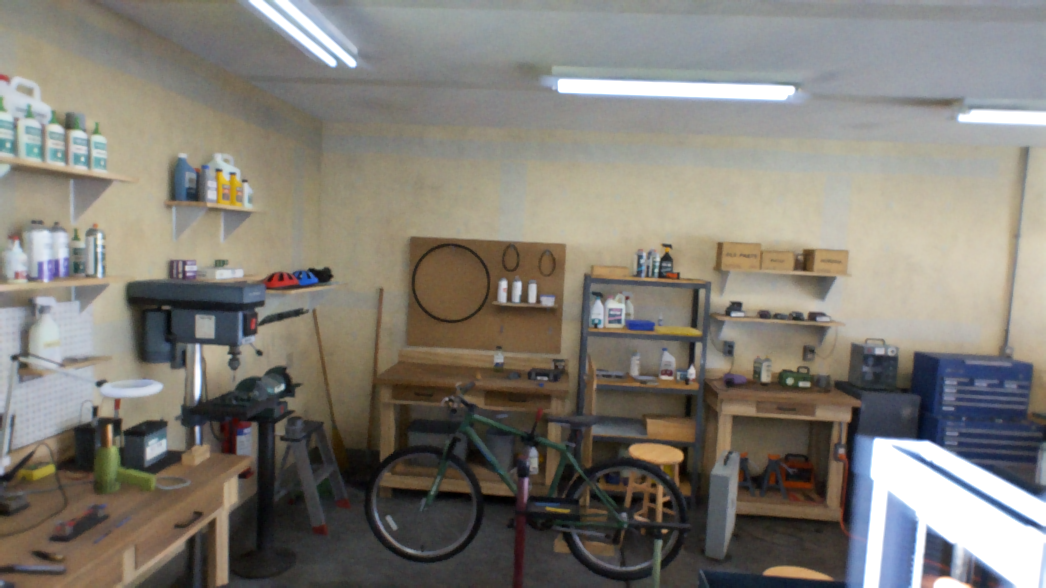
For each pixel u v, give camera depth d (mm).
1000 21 2281
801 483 4638
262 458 3394
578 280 4826
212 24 2733
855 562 3825
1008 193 4569
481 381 4385
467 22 2558
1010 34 2404
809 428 4796
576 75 3098
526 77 3338
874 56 2733
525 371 4817
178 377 3194
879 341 4711
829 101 3531
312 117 4676
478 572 3495
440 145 4815
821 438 4716
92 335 2559
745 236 4717
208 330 2772
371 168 4865
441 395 4340
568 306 4846
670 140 4699
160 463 2433
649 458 3698
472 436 3209
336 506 4268
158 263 2989
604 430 4552
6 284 1962
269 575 3342
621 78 3050
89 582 1747
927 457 1438
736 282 4748
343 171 4882
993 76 2934
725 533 3731
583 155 4750
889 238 4649
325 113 4557
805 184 4659
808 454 4749
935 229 4622
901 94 3316
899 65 2839
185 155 3025
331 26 2649
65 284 2187
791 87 2978
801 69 2968
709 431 4768
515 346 4874
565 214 4793
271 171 4076
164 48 2949
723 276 4722
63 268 2324
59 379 2402
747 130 4436
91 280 2306
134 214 2805
